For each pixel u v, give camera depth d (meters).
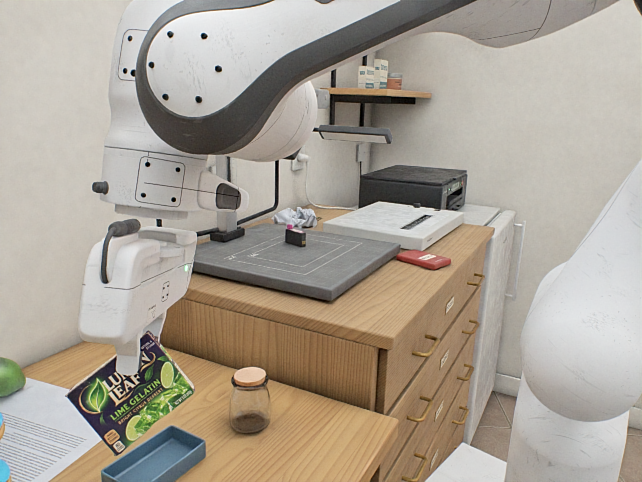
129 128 0.432
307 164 1.832
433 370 1.277
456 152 2.255
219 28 0.323
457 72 2.181
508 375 2.367
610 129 1.975
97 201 1.127
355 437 0.846
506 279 2.184
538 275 2.212
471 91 2.172
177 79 0.324
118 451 0.470
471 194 2.265
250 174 1.614
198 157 0.457
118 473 0.740
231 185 0.497
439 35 2.181
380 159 2.420
